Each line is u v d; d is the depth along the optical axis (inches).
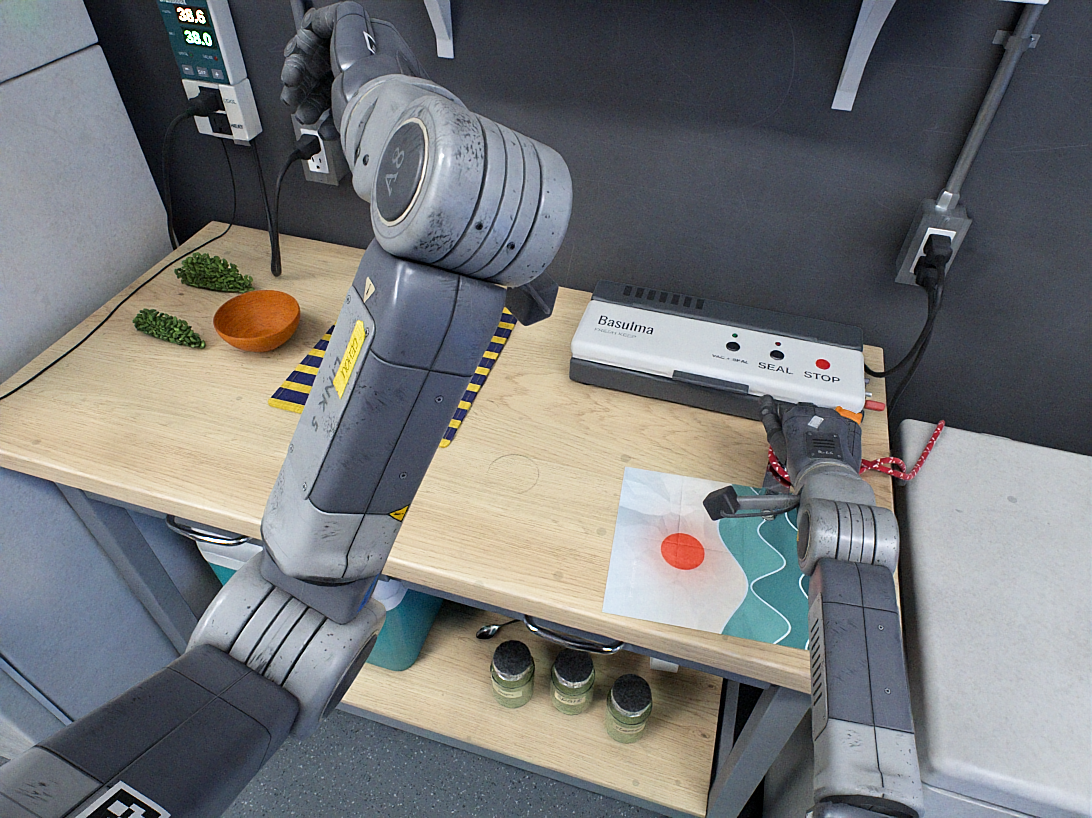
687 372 36.85
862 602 20.57
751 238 41.31
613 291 41.27
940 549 34.86
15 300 39.97
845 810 17.51
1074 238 36.30
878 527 22.00
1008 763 27.65
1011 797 27.49
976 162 35.22
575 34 36.52
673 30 35.10
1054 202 35.43
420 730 53.10
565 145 40.72
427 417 13.03
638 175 40.69
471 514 33.19
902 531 37.10
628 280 45.66
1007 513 36.60
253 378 39.56
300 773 57.69
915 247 37.02
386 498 13.75
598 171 41.22
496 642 56.04
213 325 42.88
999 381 42.98
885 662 19.39
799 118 36.18
